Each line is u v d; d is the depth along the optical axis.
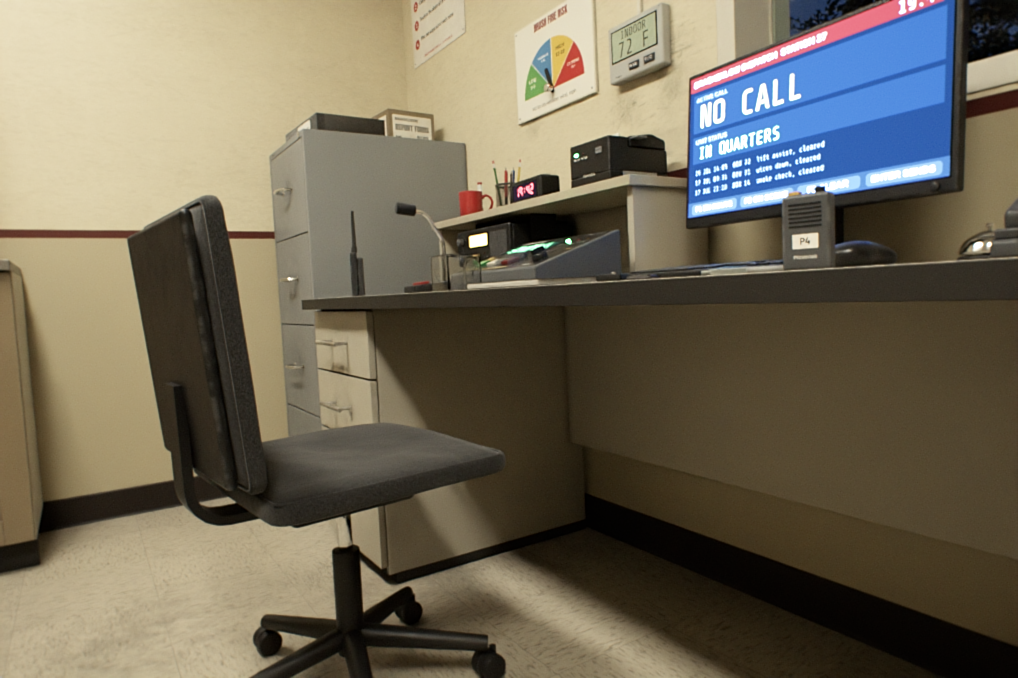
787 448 1.394
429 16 2.727
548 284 1.055
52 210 2.279
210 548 2.055
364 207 2.349
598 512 2.043
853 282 0.583
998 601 1.152
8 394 1.886
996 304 1.058
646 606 1.550
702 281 0.723
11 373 1.888
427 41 2.758
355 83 2.837
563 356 2.004
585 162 1.624
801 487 1.374
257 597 1.696
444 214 2.518
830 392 1.304
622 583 1.677
